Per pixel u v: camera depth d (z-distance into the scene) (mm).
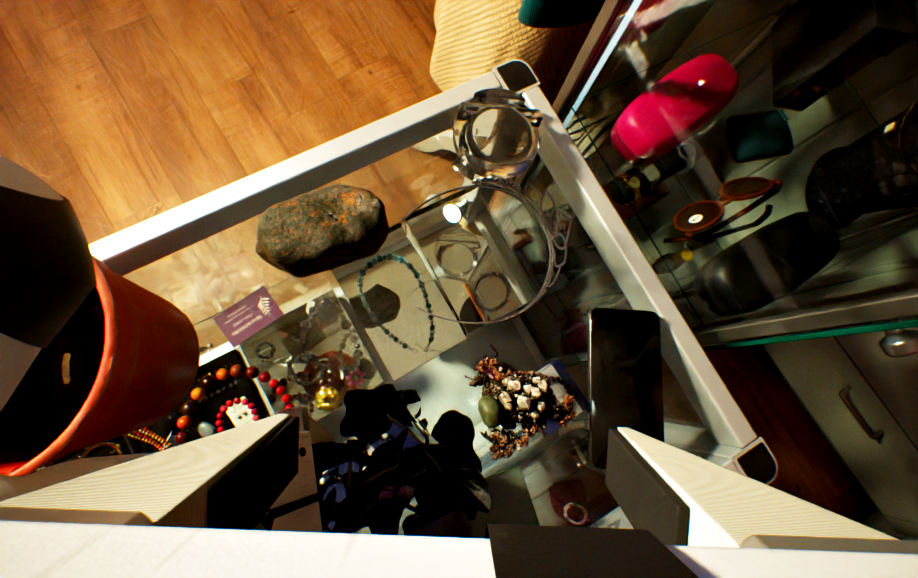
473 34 689
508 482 419
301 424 340
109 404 276
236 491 71
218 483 68
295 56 1458
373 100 1460
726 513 63
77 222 184
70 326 398
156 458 73
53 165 1308
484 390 421
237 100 1408
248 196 445
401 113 480
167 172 1341
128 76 1383
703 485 72
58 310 173
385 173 1417
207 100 1397
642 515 79
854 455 1265
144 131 1356
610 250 495
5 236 148
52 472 167
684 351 465
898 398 1054
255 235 1335
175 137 1364
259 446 82
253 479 77
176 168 1346
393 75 1485
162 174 1338
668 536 70
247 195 445
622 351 449
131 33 1411
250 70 1432
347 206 400
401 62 1497
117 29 1408
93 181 1312
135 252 431
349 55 1481
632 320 456
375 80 1474
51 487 62
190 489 64
